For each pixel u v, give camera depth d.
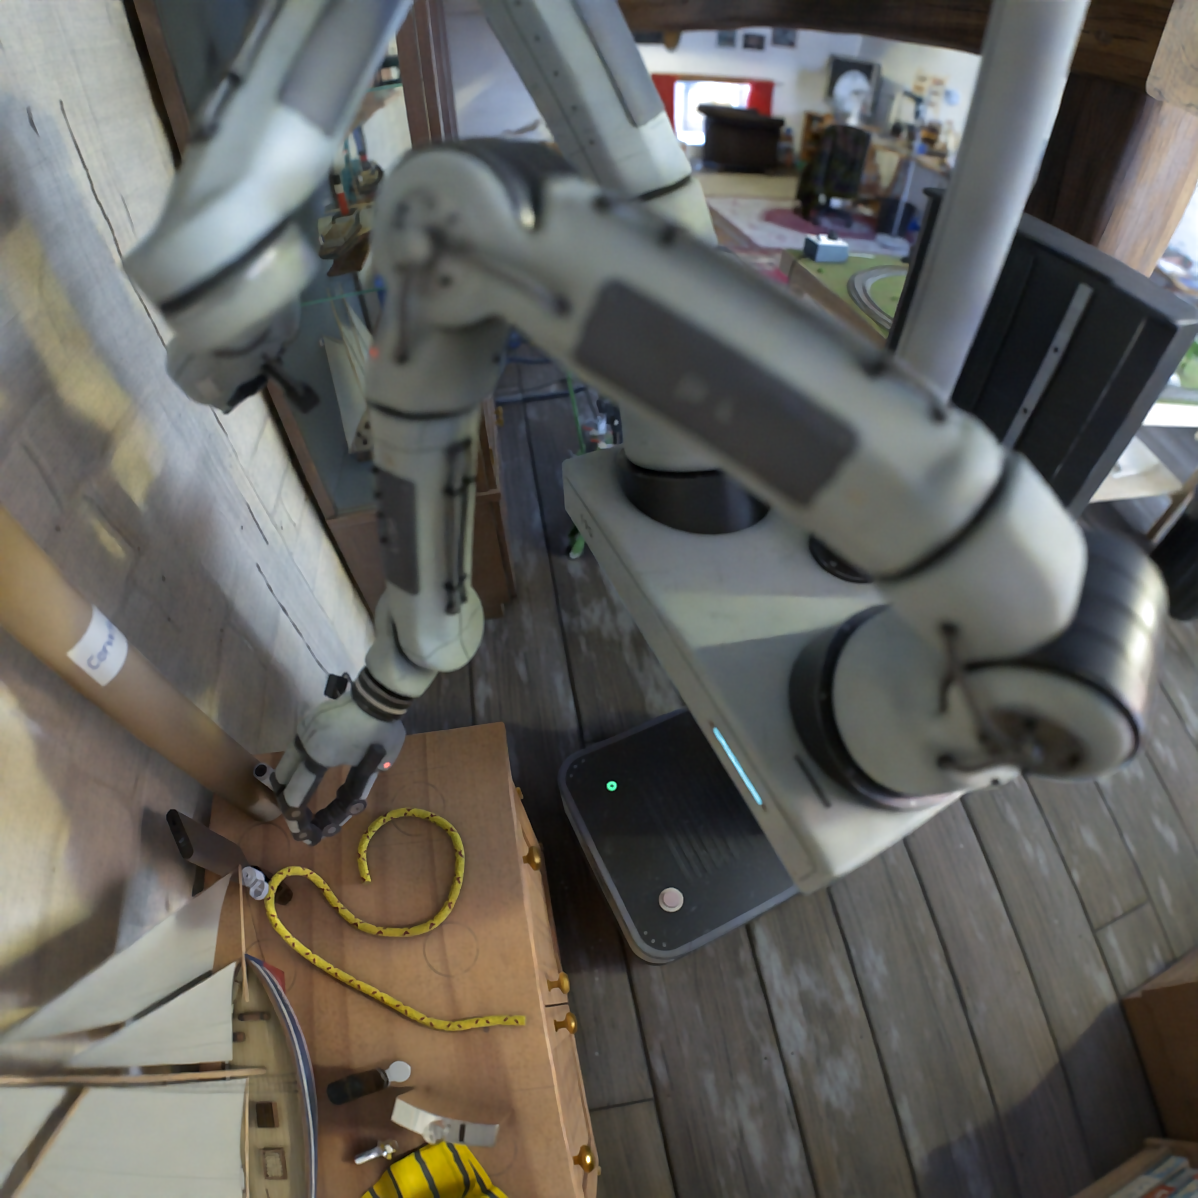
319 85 0.210
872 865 1.334
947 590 0.246
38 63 0.341
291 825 0.529
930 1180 0.864
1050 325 0.354
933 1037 1.066
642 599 0.560
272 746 0.938
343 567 1.517
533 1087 0.499
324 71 0.208
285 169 0.218
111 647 0.398
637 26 2.392
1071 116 0.629
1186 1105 0.771
